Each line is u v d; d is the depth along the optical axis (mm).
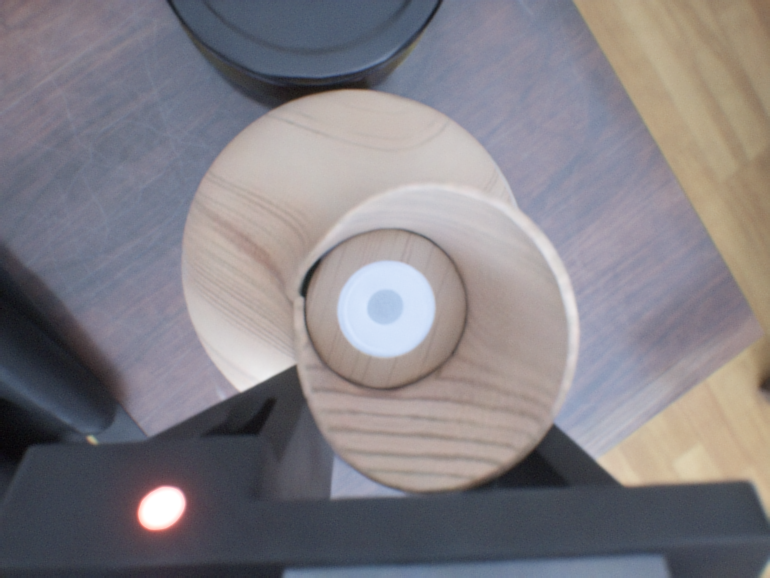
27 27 211
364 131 156
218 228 158
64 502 76
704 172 1096
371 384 123
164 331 232
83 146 219
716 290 257
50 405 209
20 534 73
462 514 70
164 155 223
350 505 72
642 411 261
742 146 1098
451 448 106
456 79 232
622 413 260
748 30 1070
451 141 166
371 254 119
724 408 1167
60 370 211
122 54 216
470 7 229
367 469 102
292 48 174
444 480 101
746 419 1176
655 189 248
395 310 126
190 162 224
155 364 233
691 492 70
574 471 101
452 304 123
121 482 77
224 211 158
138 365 232
